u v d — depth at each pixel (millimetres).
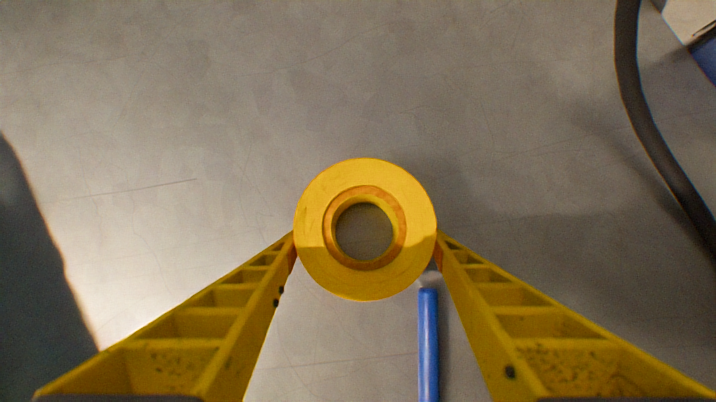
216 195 193
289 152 195
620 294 180
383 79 199
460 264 134
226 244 189
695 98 192
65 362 184
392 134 195
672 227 184
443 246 154
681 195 177
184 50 205
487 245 185
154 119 200
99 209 194
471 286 117
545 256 184
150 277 188
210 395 76
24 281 190
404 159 193
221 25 206
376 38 202
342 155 194
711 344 176
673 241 183
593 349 85
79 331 186
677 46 196
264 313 117
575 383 88
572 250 184
